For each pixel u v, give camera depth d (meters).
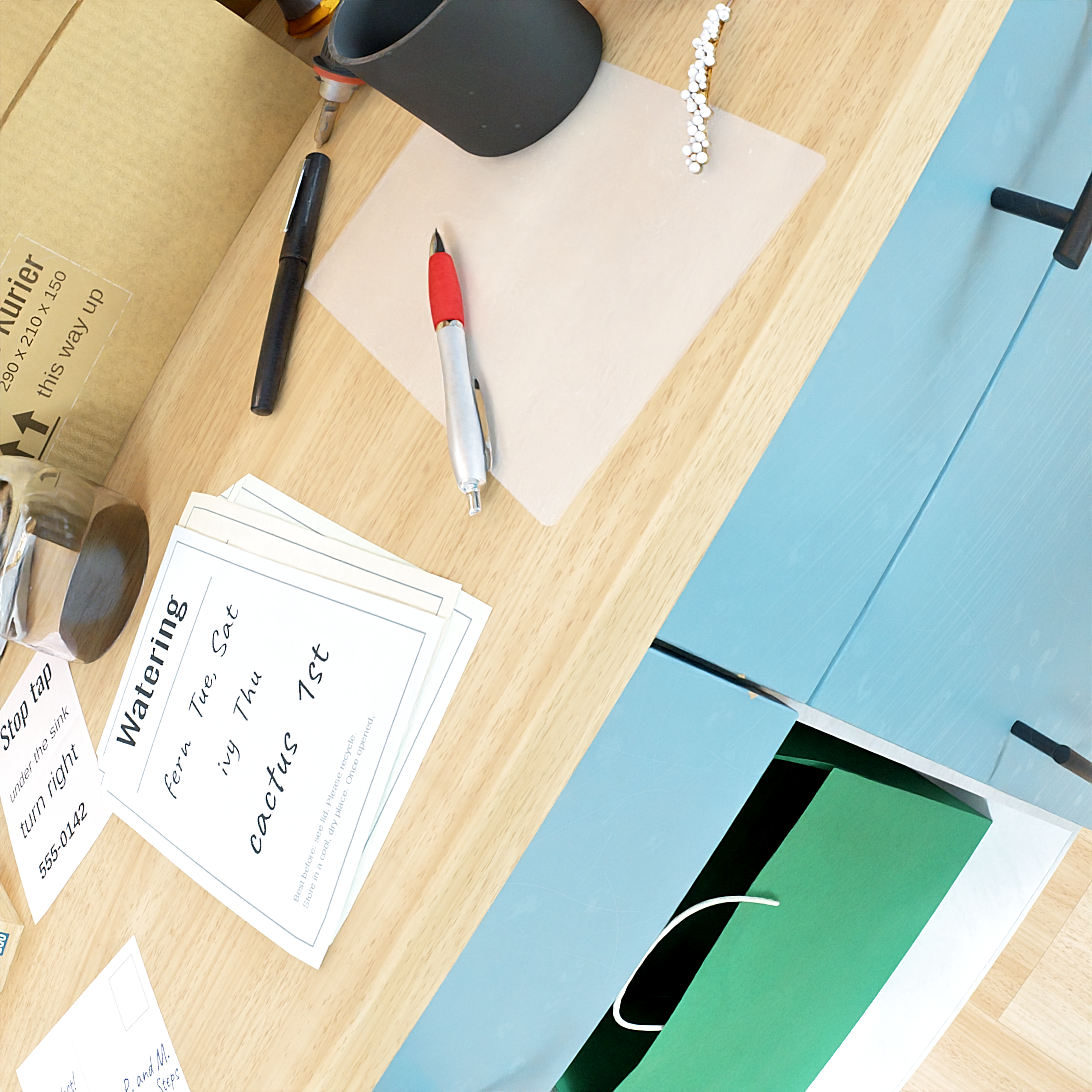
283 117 0.588
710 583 0.426
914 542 0.509
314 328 0.522
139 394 0.600
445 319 0.444
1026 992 1.013
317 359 0.512
